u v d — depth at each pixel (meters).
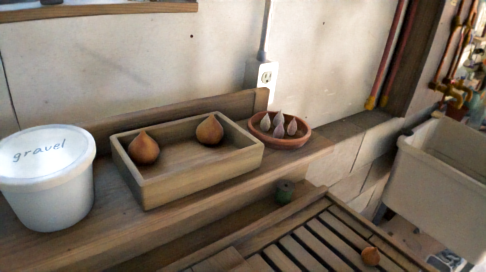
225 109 0.491
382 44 0.980
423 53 0.972
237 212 0.664
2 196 0.299
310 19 0.696
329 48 0.798
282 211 0.649
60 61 0.411
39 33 0.375
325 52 0.796
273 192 0.728
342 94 0.964
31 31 0.367
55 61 0.406
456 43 1.128
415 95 1.051
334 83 0.900
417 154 1.044
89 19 0.408
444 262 1.292
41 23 0.370
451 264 1.308
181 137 0.430
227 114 0.499
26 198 0.233
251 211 0.671
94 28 0.419
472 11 1.034
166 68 0.528
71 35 0.403
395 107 1.115
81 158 0.258
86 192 0.281
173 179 0.311
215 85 0.617
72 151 0.268
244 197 0.657
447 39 1.021
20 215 0.252
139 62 0.491
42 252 0.247
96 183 0.340
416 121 1.366
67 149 0.270
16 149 0.260
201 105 0.455
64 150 0.268
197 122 0.435
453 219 0.990
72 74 0.431
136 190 0.308
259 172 0.392
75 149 0.272
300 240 0.614
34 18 0.354
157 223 0.306
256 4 0.579
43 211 0.247
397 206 1.194
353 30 0.830
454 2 0.906
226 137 0.444
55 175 0.233
